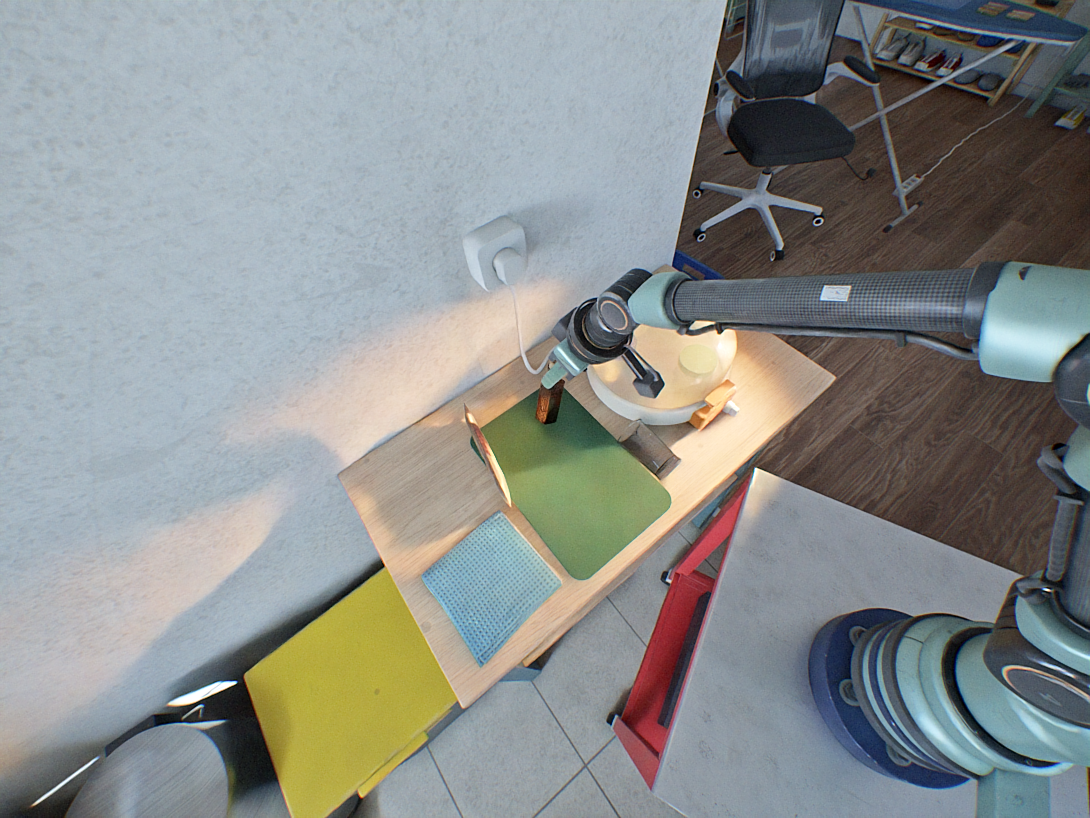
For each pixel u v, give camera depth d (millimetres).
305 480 715
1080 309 171
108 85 310
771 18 1788
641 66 593
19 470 437
